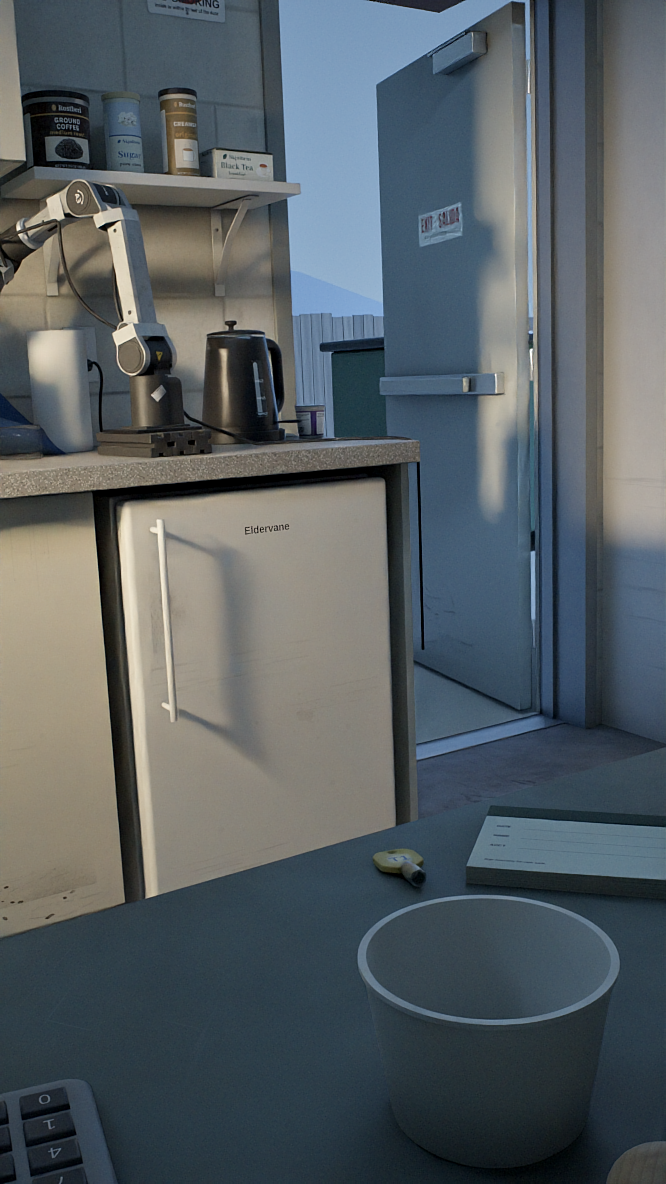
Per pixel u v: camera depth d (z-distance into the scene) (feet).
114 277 6.639
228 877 2.034
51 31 7.313
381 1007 1.265
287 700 6.730
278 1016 1.579
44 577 5.902
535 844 2.050
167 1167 1.278
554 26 9.914
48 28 7.300
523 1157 1.247
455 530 12.183
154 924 1.865
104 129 7.588
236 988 1.657
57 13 7.317
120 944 1.802
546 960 1.436
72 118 6.921
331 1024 1.554
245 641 6.522
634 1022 1.528
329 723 6.914
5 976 1.714
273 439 7.396
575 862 1.964
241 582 6.455
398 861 2.030
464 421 11.740
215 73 7.952
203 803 6.520
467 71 10.927
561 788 2.405
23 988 1.678
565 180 10.055
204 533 6.289
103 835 6.282
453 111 11.261
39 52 7.291
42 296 7.522
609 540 10.549
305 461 6.496
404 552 7.122
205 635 6.379
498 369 10.995
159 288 7.952
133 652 6.193
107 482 5.878
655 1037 1.491
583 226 9.947
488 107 10.645
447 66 10.972
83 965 1.740
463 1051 1.202
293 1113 1.366
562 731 10.757
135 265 6.333
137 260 6.351
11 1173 1.192
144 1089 1.424
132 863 6.663
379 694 7.087
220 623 6.419
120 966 1.733
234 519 6.377
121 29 7.554
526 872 1.940
